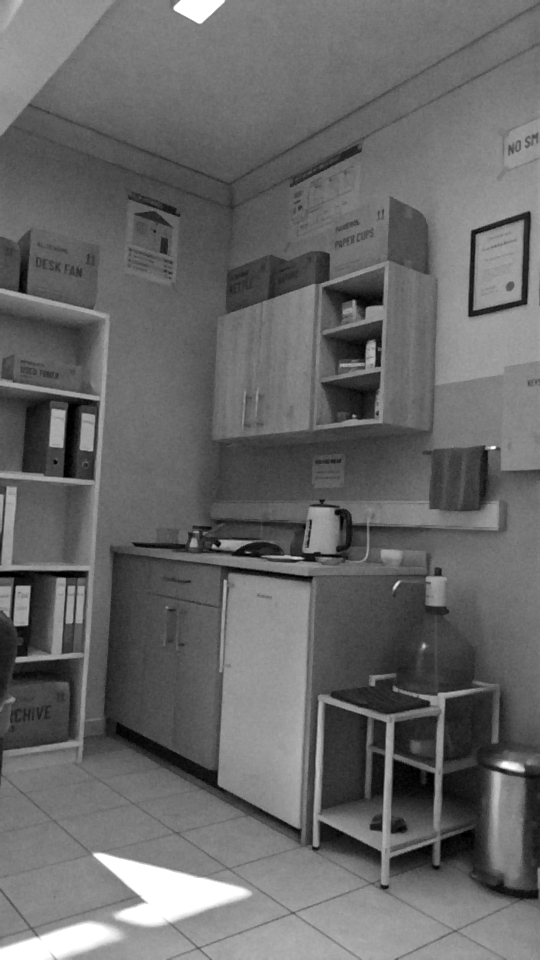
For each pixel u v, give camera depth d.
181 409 3.828
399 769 2.662
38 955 1.719
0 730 0.750
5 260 2.974
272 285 3.293
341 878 2.172
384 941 1.848
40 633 3.159
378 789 2.593
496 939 1.882
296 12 2.613
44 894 1.998
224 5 2.595
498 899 2.091
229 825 2.517
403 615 2.694
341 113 3.231
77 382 3.197
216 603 2.843
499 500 2.573
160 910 1.944
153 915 1.918
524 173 2.598
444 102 2.916
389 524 2.914
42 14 2.319
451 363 2.785
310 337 2.980
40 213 3.384
